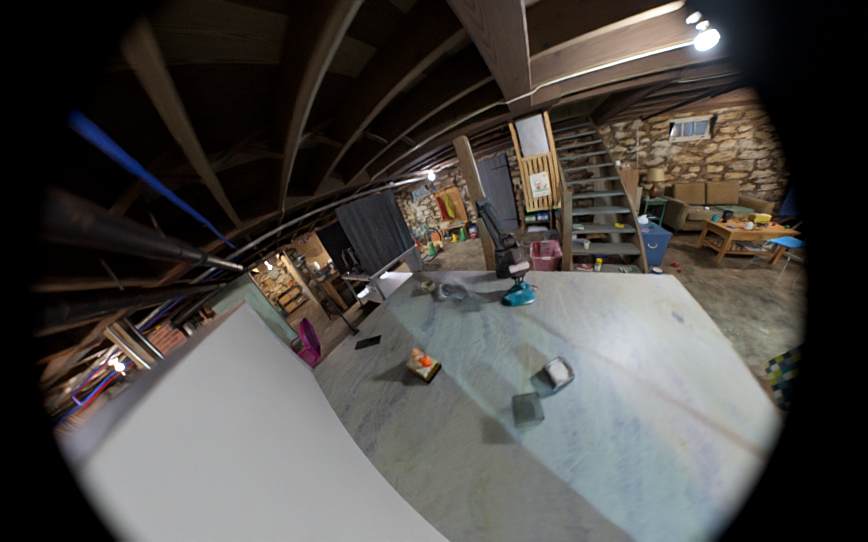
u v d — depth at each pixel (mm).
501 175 3169
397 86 451
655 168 1070
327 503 138
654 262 1038
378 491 251
